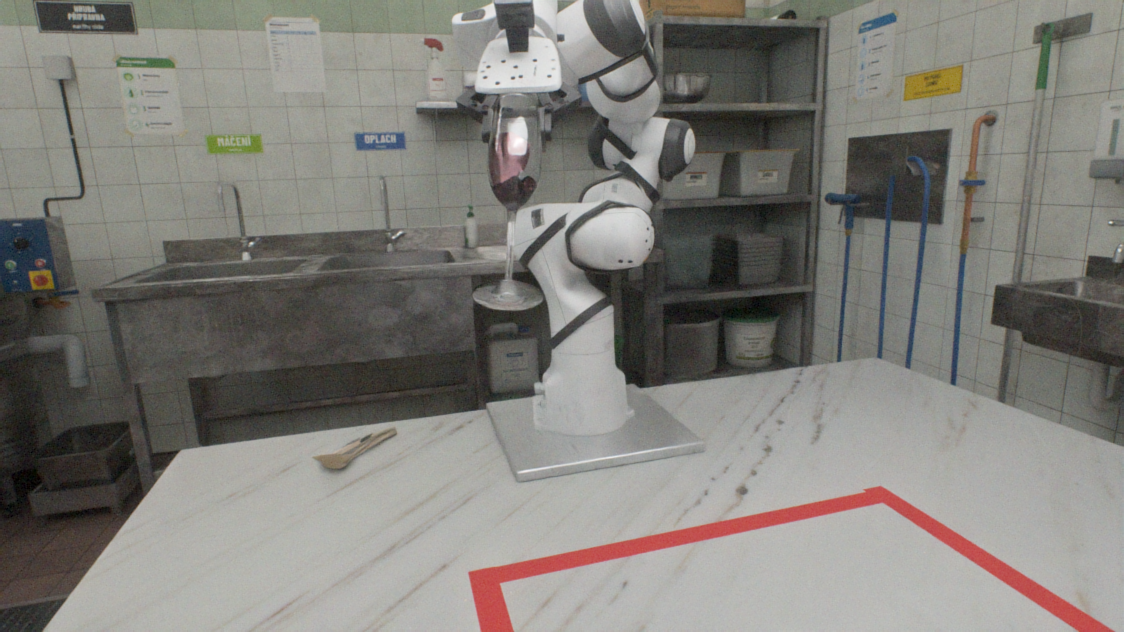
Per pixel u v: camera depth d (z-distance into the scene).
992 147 2.029
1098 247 1.742
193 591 0.723
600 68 0.895
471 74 2.700
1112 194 1.695
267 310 2.202
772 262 2.988
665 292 2.902
